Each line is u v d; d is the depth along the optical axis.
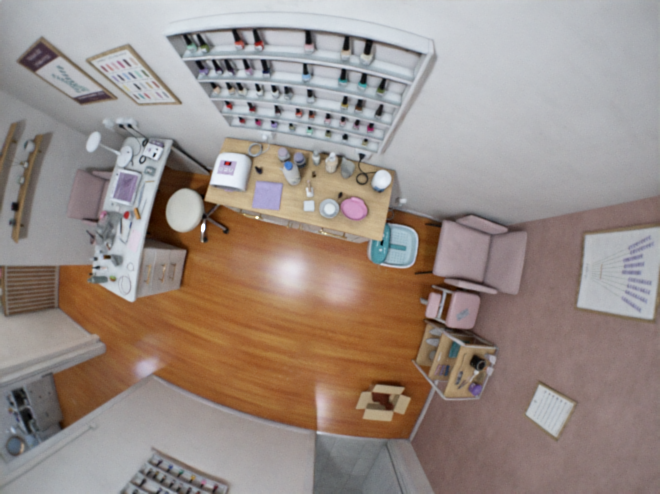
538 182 0.823
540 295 1.083
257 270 2.080
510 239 1.428
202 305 2.059
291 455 1.542
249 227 2.105
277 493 1.072
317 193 1.251
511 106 0.502
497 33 0.302
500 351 1.295
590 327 0.638
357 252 2.088
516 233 1.380
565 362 0.724
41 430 1.168
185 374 2.008
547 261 1.084
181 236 2.102
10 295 1.133
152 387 1.791
